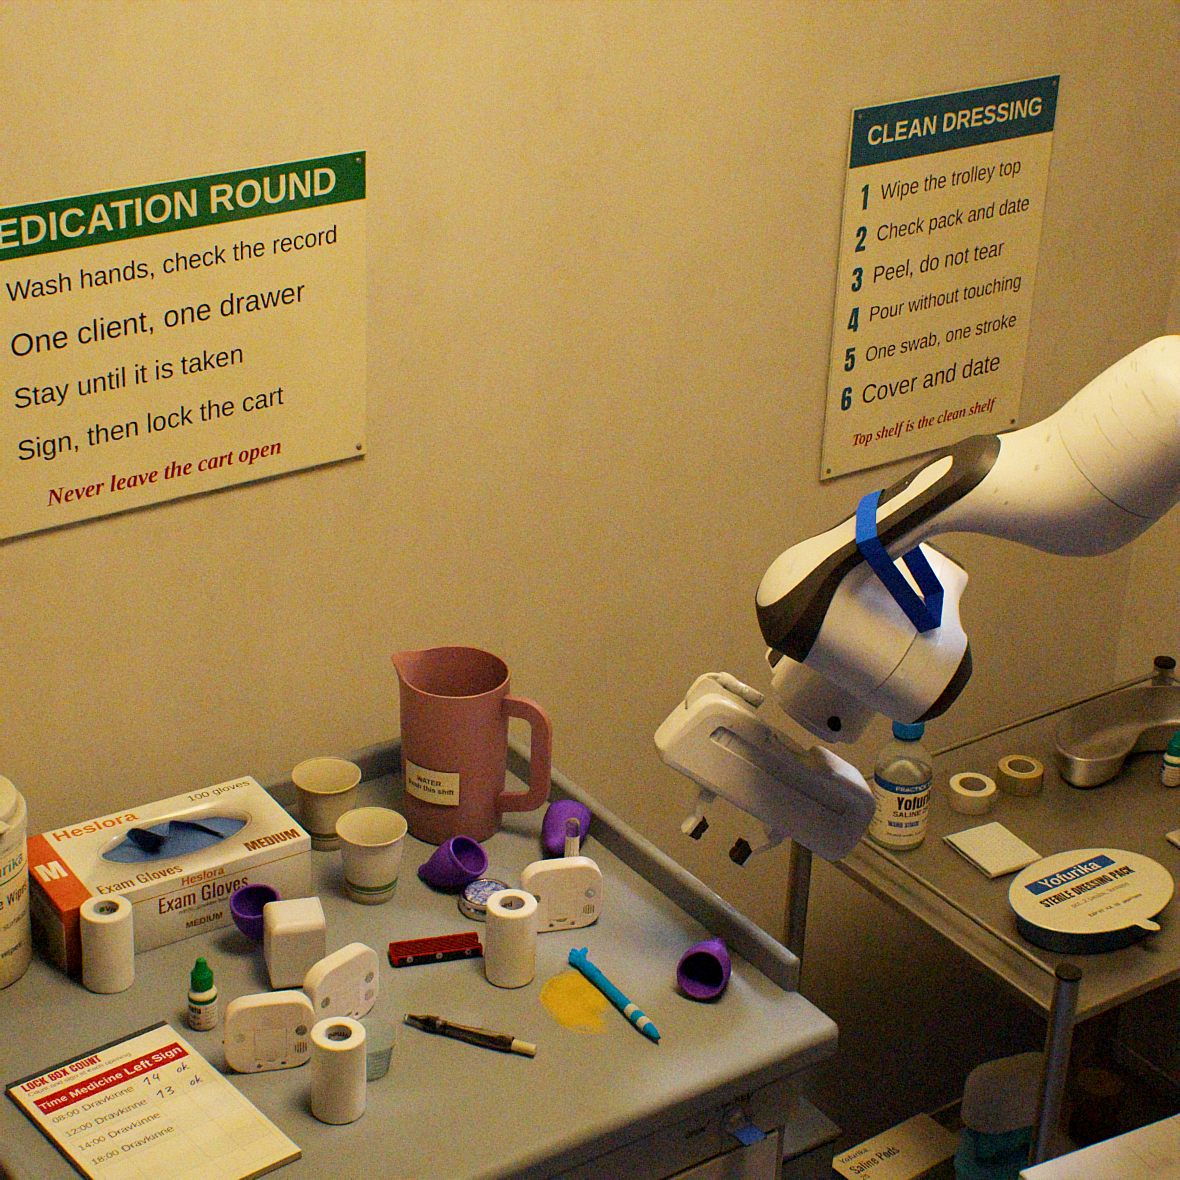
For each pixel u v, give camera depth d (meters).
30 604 2.275
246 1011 2.071
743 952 2.276
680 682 2.808
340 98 2.260
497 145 2.380
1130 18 2.818
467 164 2.368
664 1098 2.099
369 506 2.457
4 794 2.152
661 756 2.129
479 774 2.389
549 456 2.567
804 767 2.139
